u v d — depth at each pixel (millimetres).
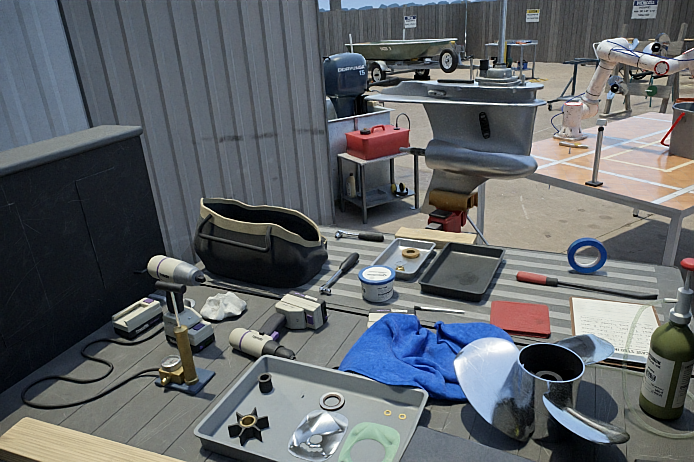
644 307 1492
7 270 1311
